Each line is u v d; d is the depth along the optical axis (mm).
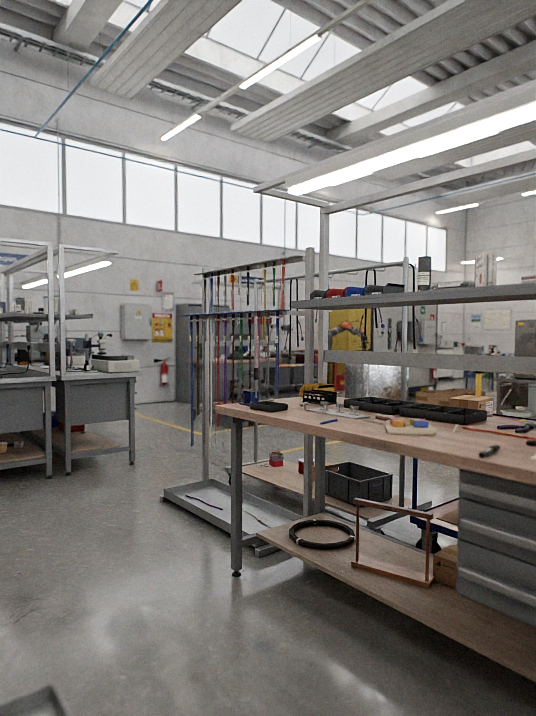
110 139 8283
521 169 13876
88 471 4470
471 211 15123
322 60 9597
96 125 8128
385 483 3218
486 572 1461
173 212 9118
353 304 2359
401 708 1642
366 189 12339
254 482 4156
